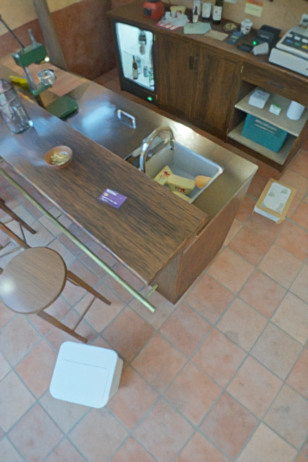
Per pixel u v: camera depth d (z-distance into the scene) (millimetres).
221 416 1442
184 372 1572
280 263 1923
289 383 1515
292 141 2425
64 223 2152
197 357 1615
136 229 818
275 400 1471
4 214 2216
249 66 1839
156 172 1356
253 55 1802
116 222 833
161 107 2872
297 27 1688
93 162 971
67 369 1199
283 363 1575
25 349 1653
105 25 2908
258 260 1942
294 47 1608
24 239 1785
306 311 1735
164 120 1392
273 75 1767
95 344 1668
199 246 1197
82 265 1955
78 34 2729
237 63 1884
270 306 1763
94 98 1520
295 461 1300
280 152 2350
